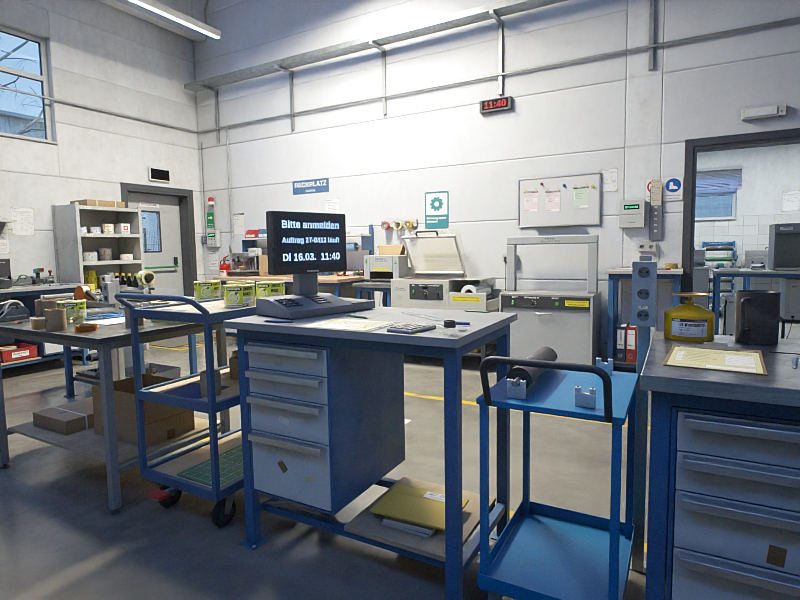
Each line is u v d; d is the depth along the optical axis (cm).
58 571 195.5
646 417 183.3
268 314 209.9
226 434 281.2
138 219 624.6
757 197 800.5
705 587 127.1
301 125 658.9
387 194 604.7
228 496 225.7
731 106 432.1
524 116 518.2
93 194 623.9
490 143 538.0
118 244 651.3
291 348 189.5
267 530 222.2
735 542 123.0
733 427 118.4
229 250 731.0
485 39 531.3
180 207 752.7
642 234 474.1
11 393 449.9
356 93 614.0
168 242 740.4
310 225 222.2
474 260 557.8
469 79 539.0
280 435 197.8
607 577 164.6
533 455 296.9
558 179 505.3
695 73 442.8
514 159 527.4
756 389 114.6
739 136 430.5
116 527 226.5
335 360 185.7
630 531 185.2
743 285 813.1
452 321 157.7
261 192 702.5
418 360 554.1
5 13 537.3
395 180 597.8
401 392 230.9
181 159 732.3
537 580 163.8
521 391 154.0
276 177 687.0
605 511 232.8
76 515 237.5
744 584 122.8
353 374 196.3
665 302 469.4
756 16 418.5
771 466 118.2
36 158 567.5
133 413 261.0
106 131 635.9
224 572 193.5
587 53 484.2
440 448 309.8
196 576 191.3
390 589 182.2
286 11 655.4
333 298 225.5
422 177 580.3
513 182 529.5
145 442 238.1
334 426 186.3
